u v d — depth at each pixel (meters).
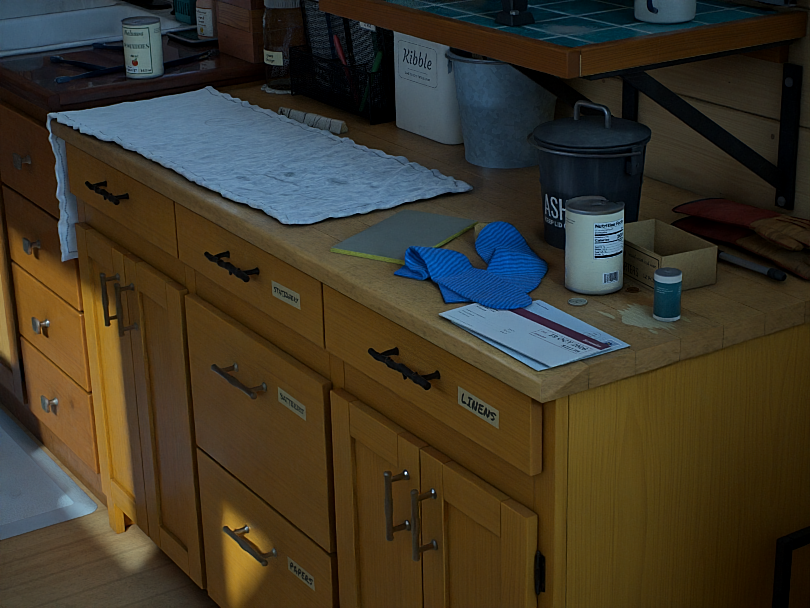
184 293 2.641
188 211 2.525
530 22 2.109
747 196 2.327
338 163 2.590
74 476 3.493
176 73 3.115
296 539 2.439
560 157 2.118
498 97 2.507
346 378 2.224
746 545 2.059
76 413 3.311
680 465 1.944
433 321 1.935
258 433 2.477
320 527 2.356
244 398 2.494
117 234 2.872
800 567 2.135
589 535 1.890
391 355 2.060
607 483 1.882
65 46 3.371
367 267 2.125
